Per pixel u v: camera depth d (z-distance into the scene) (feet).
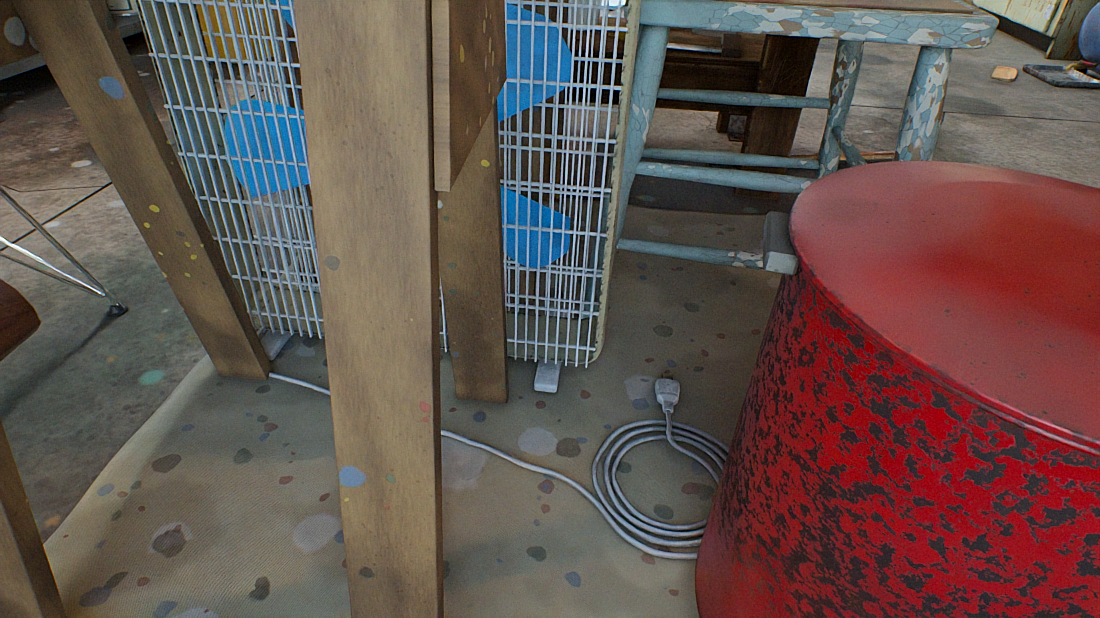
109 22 1.669
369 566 1.433
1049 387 0.926
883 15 2.163
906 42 2.186
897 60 7.558
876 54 7.769
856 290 1.124
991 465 0.980
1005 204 1.333
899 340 1.020
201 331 2.487
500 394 2.575
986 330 1.014
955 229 1.239
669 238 3.820
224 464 2.317
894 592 1.197
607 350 2.931
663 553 2.060
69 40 1.671
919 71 2.301
